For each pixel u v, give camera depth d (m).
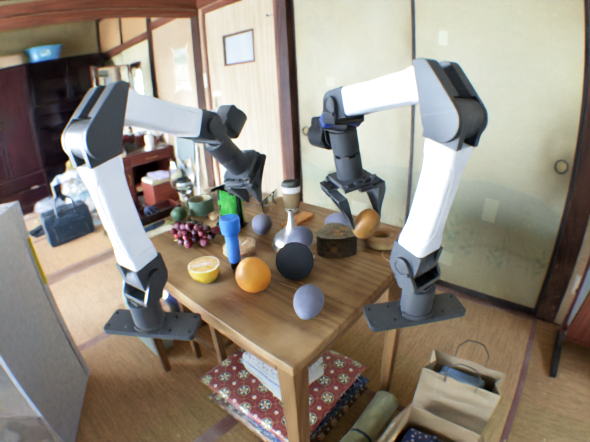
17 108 2.996
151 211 1.114
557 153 1.193
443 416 0.915
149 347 1.445
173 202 1.215
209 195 1.180
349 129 0.645
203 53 2.513
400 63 1.585
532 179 1.307
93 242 2.567
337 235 0.820
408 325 0.575
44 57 3.115
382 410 1.023
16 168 3.150
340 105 0.598
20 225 0.946
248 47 2.198
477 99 0.433
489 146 1.401
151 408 1.130
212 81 2.555
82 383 1.154
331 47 1.813
